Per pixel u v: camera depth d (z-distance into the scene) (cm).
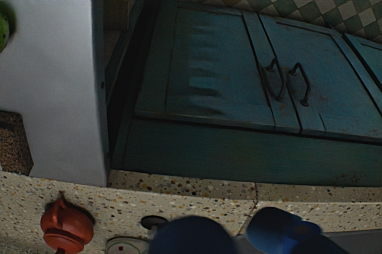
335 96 69.4
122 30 67.6
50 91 29.4
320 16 108.2
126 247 49.4
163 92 60.5
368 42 99.7
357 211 45.5
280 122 58.6
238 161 52.7
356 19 107.0
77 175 39.2
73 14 23.6
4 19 21.9
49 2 22.6
